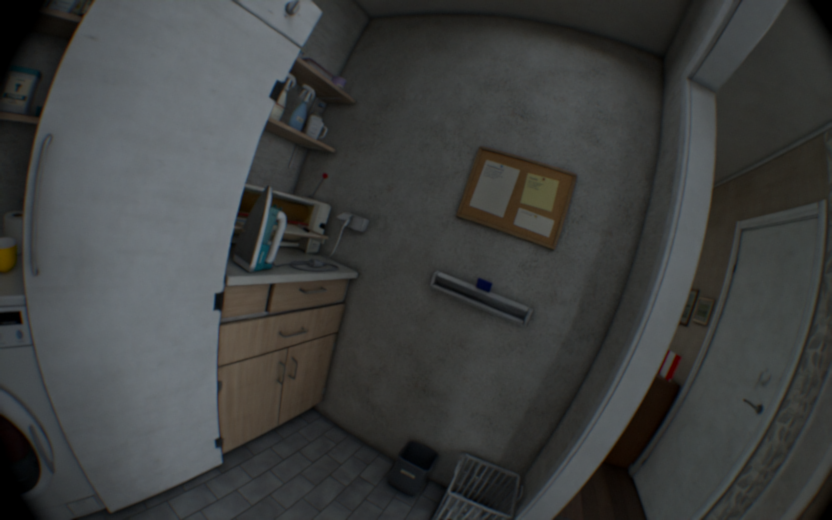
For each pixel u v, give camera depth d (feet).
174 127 1.328
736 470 1.762
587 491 4.215
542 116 3.436
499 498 3.460
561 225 3.355
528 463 3.499
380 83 4.342
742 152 3.358
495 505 3.384
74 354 0.876
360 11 4.160
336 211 4.619
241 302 2.638
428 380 4.059
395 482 3.633
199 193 1.752
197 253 1.908
